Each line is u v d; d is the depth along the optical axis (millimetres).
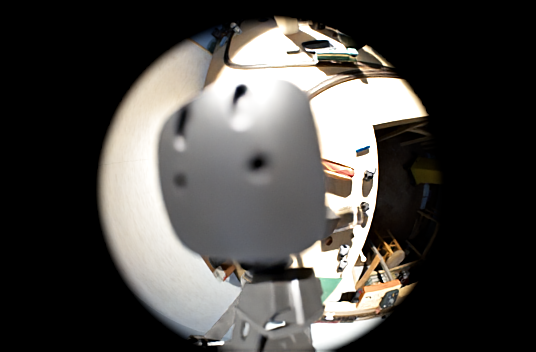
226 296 448
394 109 85
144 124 140
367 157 172
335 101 168
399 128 287
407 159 510
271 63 182
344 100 156
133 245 105
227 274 455
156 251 189
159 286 127
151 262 150
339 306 328
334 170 194
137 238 130
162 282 150
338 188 223
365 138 163
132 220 128
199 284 316
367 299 223
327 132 204
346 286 812
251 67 211
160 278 152
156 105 155
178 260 270
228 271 470
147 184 200
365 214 183
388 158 683
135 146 132
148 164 199
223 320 95
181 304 161
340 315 287
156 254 184
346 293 697
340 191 222
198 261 368
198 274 339
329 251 263
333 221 79
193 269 324
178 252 284
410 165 461
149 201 206
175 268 240
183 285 234
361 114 148
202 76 297
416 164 369
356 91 128
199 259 378
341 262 232
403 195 624
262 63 193
